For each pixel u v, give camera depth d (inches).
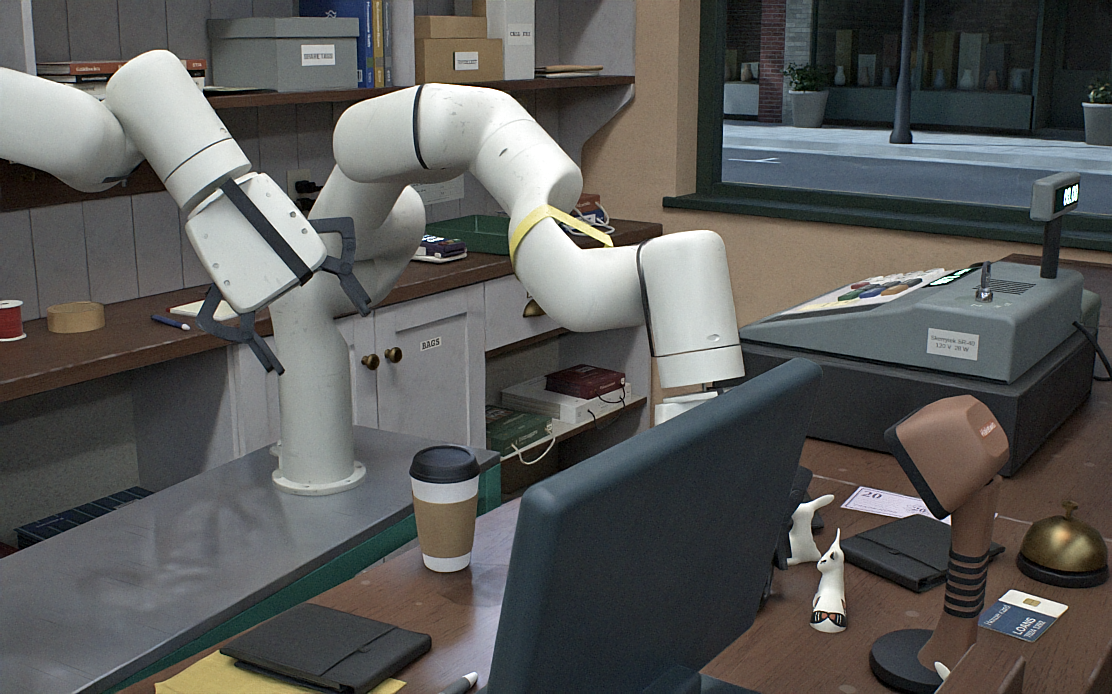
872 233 119.29
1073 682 36.54
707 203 128.60
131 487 96.87
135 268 94.12
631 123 133.16
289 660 36.56
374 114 49.02
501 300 111.50
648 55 130.16
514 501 51.32
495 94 48.95
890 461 56.10
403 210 59.16
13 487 88.12
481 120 47.74
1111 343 77.82
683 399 41.21
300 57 93.46
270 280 42.28
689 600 28.44
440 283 103.56
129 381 95.28
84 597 50.00
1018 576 43.95
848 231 120.75
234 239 41.97
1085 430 60.41
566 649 23.80
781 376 29.25
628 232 126.97
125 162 42.37
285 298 59.32
